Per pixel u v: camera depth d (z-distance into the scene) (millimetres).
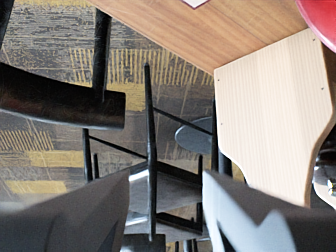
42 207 113
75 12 1822
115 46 2008
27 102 842
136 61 2104
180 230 2676
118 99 896
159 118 2579
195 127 2207
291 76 615
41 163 3162
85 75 2211
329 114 563
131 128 2691
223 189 127
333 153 650
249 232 103
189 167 3192
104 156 3050
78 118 868
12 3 866
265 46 660
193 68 2146
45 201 118
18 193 3693
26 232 82
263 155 604
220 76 697
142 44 1993
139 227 2622
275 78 630
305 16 561
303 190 554
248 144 625
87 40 1975
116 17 609
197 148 2854
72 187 3570
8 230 83
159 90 2320
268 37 642
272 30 629
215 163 2217
